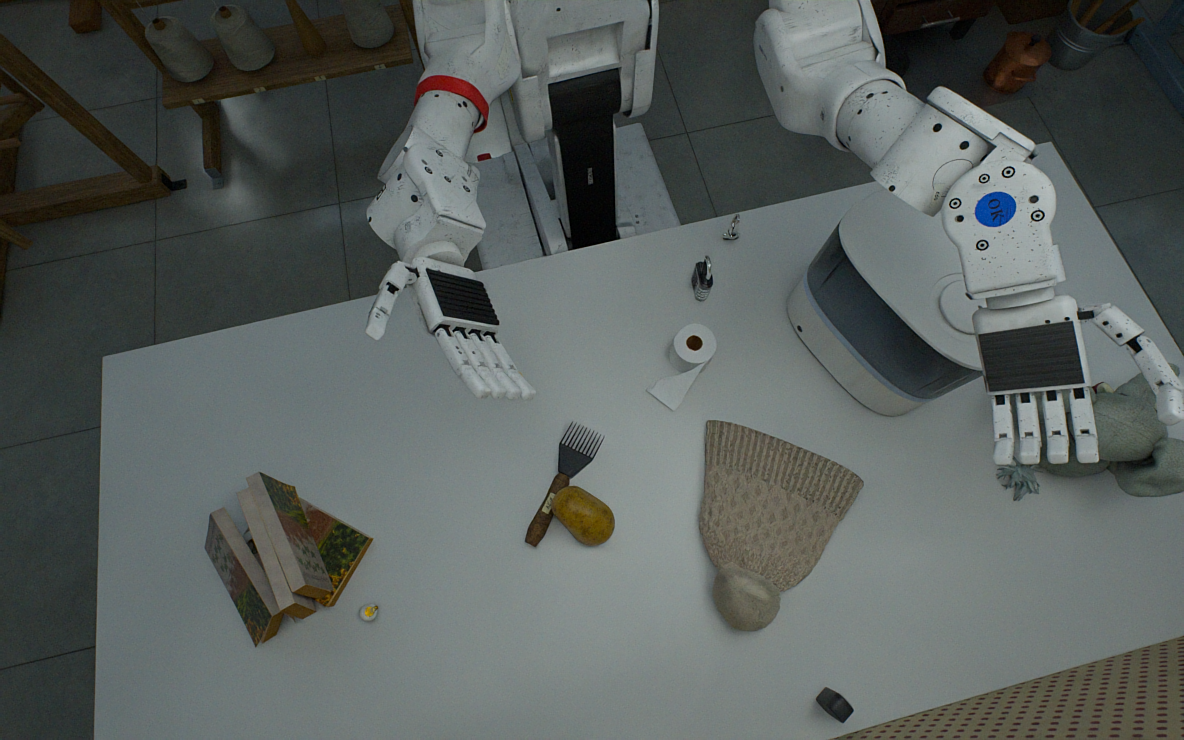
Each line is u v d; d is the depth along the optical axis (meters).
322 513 0.896
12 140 1.640
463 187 0.645
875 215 0.787
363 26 1.724
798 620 0.855
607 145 1.056
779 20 0.720
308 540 0.855
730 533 0.843
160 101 2.133
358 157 2.041
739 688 0.828
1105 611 0.853
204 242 1.940
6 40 1.469
